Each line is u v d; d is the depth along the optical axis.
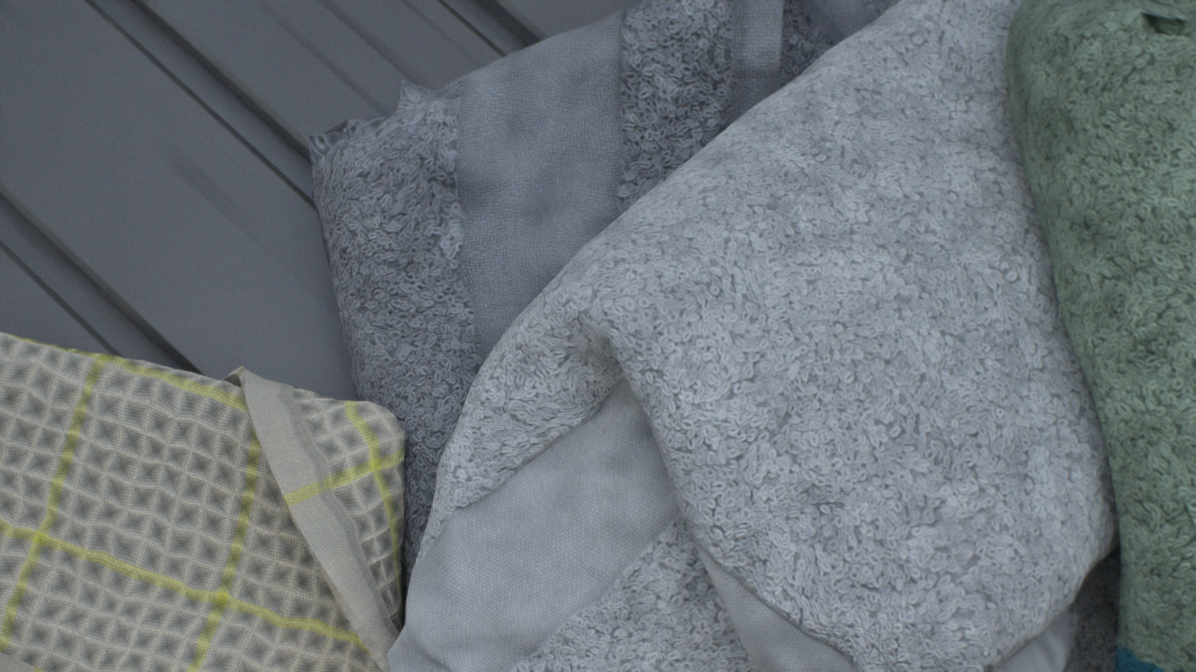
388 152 0.491
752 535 0.420
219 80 0.550
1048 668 0.431
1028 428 0.427
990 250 0.441
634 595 0.448
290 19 0.539
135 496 0.504
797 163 0.445
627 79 0.484
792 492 0.419
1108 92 0.411
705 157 0.454
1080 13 0.423
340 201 0.496
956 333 0.429
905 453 0.418
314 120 0.533
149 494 0.504
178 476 0.502
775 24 0.481
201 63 0.549
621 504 0.447
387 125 0.495
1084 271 0.422
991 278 0.438
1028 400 0.430
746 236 0.431
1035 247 0.446
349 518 0.471
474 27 0.537
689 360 0.419
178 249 0.527
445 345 0.479
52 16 0.544
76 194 0.532
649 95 0.485
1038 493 0.422
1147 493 0.418
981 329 0.432
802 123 0.455
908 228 0.438
